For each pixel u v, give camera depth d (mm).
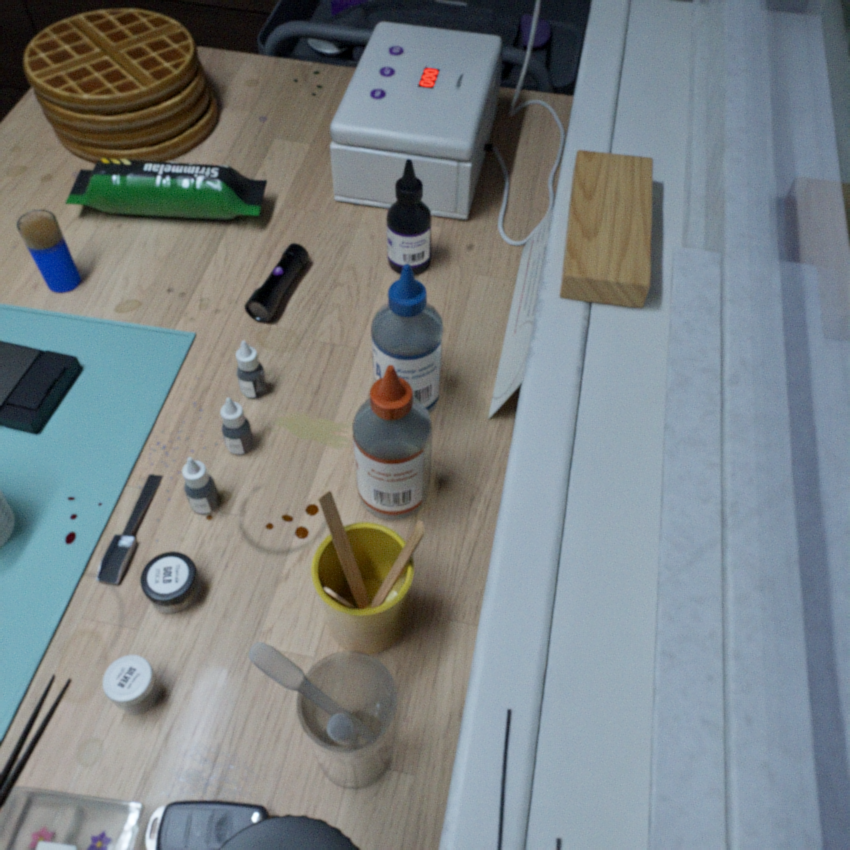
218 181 804
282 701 557
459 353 743
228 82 992
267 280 764
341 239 831
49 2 1512
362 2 1267
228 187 808
